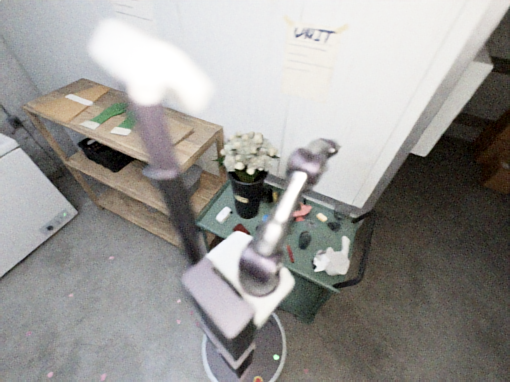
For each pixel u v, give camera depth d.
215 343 0.881
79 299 1.797
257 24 0.976
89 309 1.756
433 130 1.017
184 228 0.534
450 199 2.589
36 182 1.825
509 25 2.433
